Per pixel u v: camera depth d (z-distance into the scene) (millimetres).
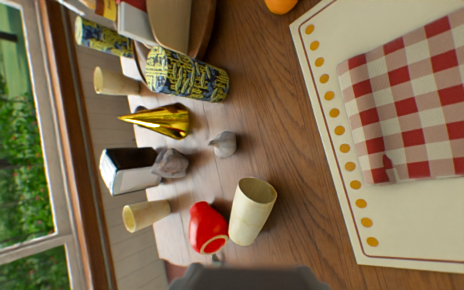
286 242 377
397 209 262
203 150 507
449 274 239
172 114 511
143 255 1246
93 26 587
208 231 404
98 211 1135
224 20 426
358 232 293
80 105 1177
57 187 1129
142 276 1216
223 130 456
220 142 405
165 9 389
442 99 224
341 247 315
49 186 1107
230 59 425
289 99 348
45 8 1142
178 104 536
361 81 264
